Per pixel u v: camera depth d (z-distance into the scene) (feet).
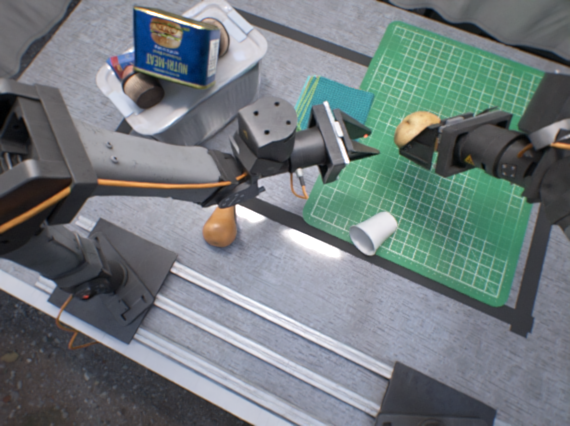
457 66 2.362
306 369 1.758
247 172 1.236
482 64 2.366
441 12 2.486
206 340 1.863
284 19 2.497
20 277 1.965
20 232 0.752
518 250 1.990
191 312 1.842
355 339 1.861
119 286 1.832
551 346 1.847
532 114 1.046
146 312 1.829
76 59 2.402
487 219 2.045
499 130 1.226
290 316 1.897
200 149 1.177
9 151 0.749
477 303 1.913
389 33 2.446
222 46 1.713
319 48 2.420
